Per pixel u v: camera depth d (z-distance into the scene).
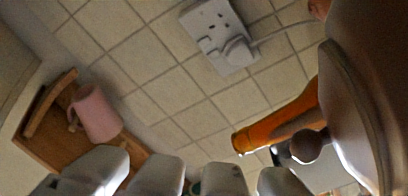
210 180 0.077
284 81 0.569
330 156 0.329
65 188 0.060
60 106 0.604
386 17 0.066
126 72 0.556
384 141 0.074
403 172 0.067
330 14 0.102
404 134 0.063
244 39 0.456
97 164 0.076
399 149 0.067
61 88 0.533
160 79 0.567
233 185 0.074
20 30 0.491
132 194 0.062
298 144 0.116
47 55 0.535
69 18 0.473
